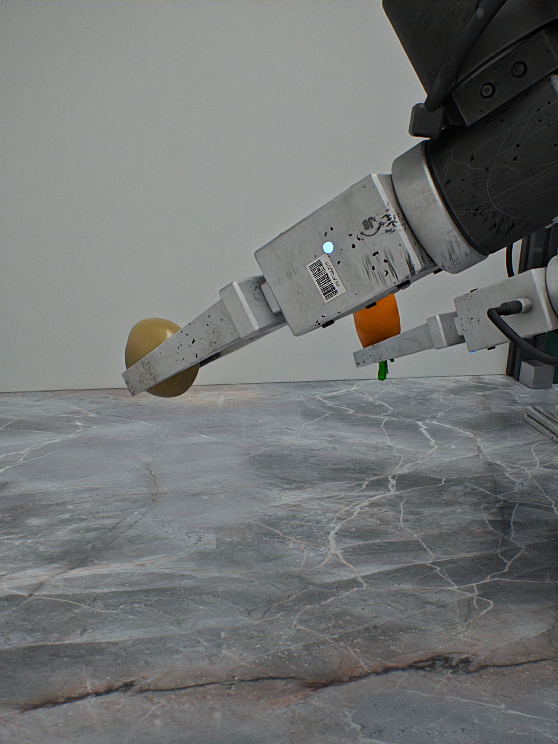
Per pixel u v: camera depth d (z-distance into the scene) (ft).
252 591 1.538
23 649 1.341
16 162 2.716
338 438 2.484
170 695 1.222
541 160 0.707
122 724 1.155
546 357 1.229
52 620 1.431
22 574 1.600
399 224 0.785
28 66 2.611
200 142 2.794
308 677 1.269
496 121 0.731
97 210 2.821
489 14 0.657
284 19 2.690
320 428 2.587
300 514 1.903
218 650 1.341
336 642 1.367
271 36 2.704
